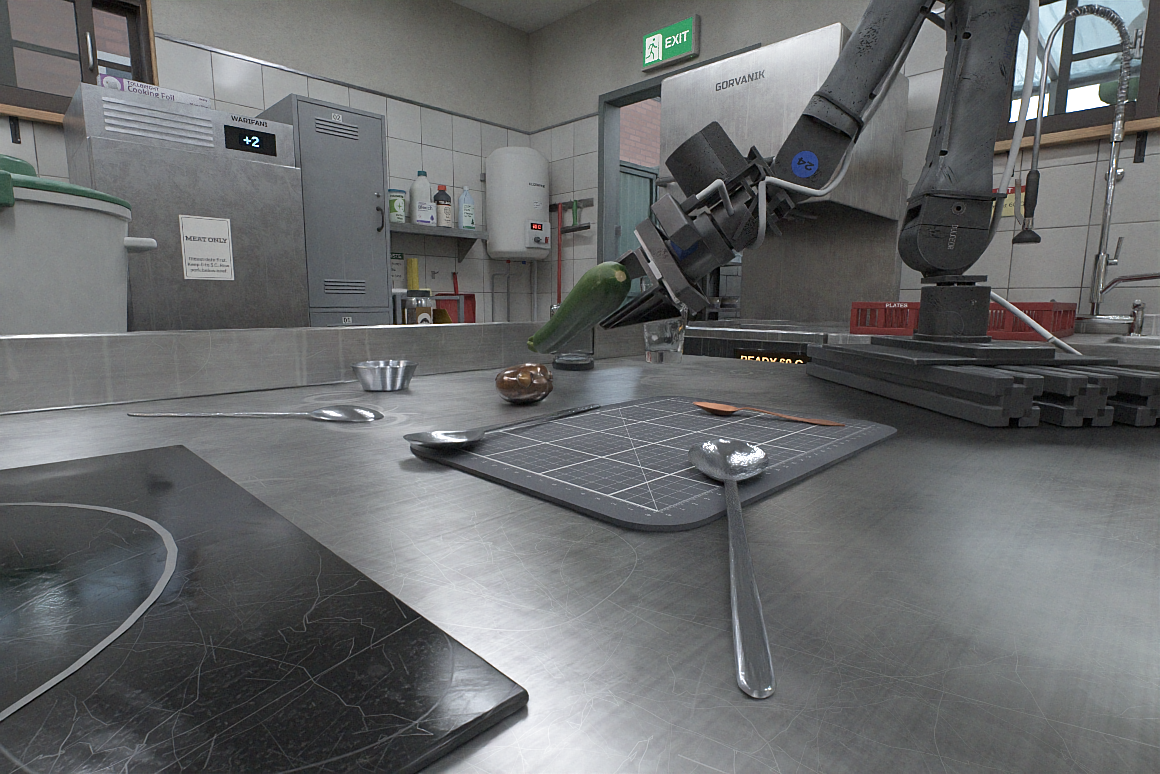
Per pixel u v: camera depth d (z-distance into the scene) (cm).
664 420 46.4
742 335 205.5
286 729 12.6
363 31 297.9
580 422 45.5
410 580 20.3
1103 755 12.6
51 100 221.7
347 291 259.4
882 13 56.7
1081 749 12.7
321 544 22.3
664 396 58.2
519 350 86.6
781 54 185.3
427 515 26.4
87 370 52.2
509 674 15.2
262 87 268.2
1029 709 14.0
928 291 60.8
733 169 60.9
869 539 24.0
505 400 54.9
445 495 29.1
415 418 48.2
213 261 205.3
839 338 184.3
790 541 23.7
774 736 13.1
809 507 27.7
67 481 29.8
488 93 353.5
